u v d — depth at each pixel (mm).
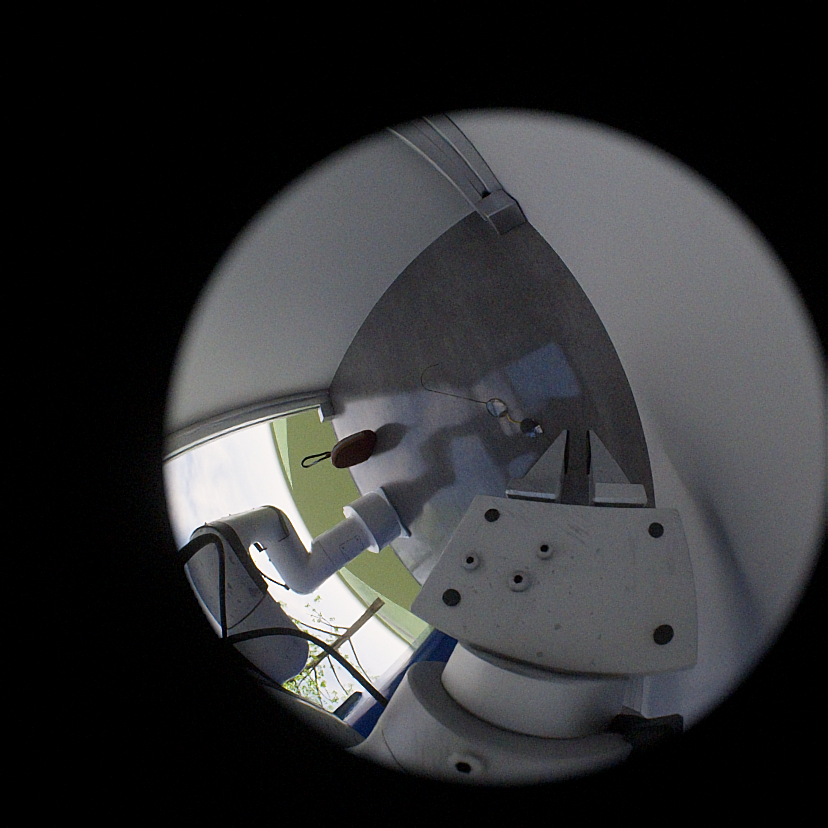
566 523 65
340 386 329
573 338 150
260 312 73
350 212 55
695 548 65
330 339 229
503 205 90
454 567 58
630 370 124
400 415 264
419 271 181
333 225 57
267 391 193
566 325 148
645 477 158
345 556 246
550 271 134
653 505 161
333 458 237
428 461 266
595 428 167
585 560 51
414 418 253
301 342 181
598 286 94
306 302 127
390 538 336
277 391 220
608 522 60
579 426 173
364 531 296
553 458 111
